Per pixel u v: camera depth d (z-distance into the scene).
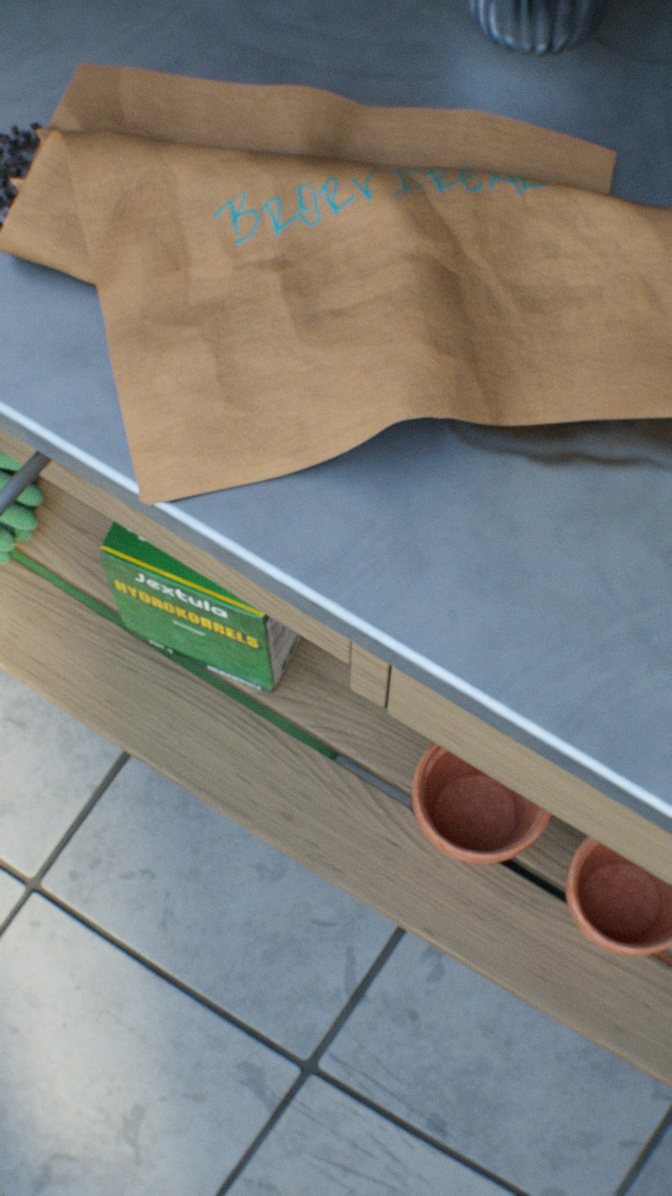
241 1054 1.325
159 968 1.358
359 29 0.653
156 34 0.653
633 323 0.586
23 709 1.440
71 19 0.657
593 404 0.574
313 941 1.362
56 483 0.679
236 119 0.630
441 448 0.577
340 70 0.644
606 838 0.635
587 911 1.144
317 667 1.222
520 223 0.591
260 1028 1.334
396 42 0.650
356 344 0.565
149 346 0.580
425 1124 1.302
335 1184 1.282
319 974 1.351
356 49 0.648
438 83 0.641
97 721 1.206
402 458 0.576
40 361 0.592
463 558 0.561
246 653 1.136
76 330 0.597
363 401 0.559
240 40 0.651
